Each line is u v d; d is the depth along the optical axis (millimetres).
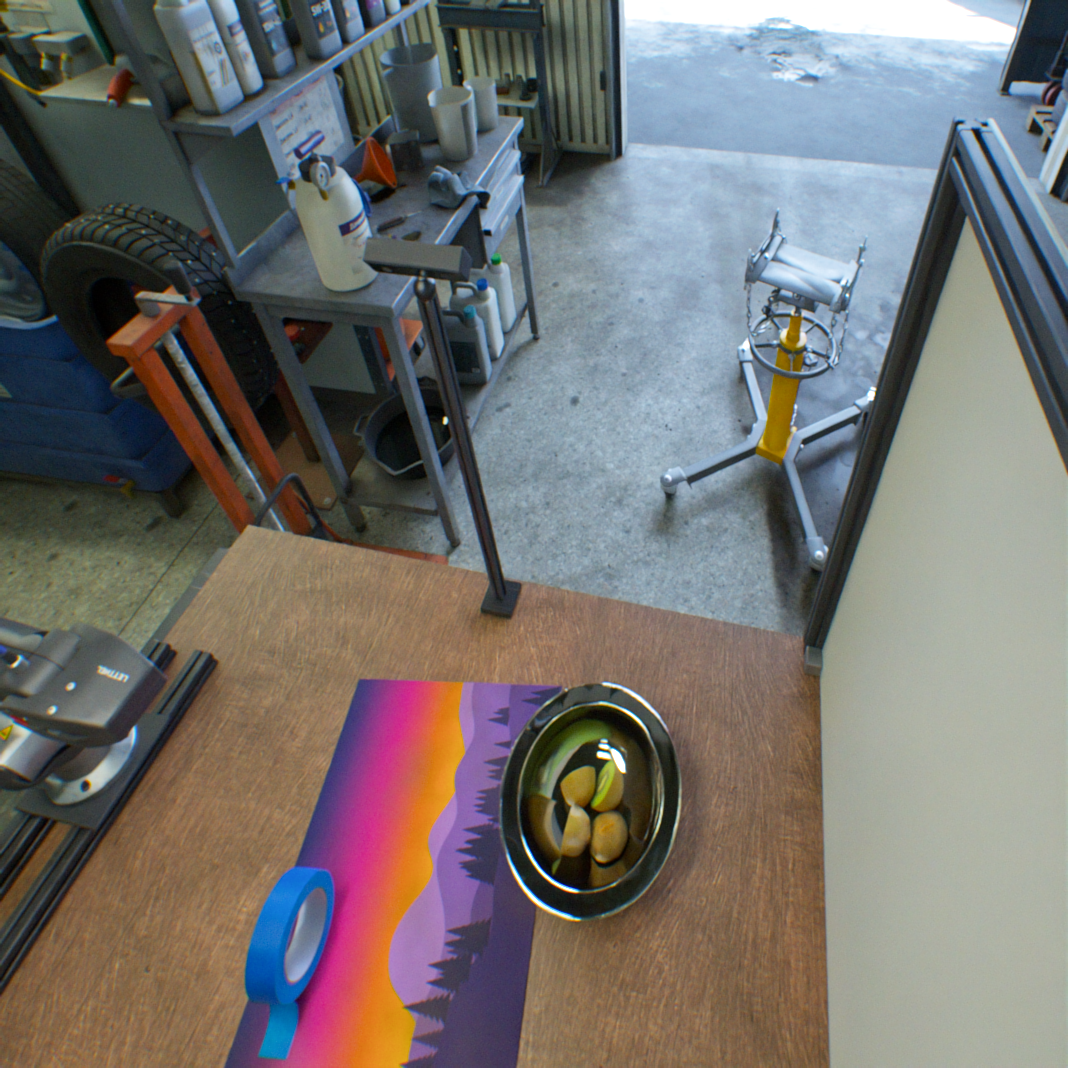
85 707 599
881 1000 557
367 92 4458
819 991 742
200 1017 724
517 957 757
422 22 4116
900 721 585
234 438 2563
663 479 2296
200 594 1084
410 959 756
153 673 639
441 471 2020
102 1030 717
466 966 751
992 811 392
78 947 766
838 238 3707
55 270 1588
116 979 746
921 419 619
